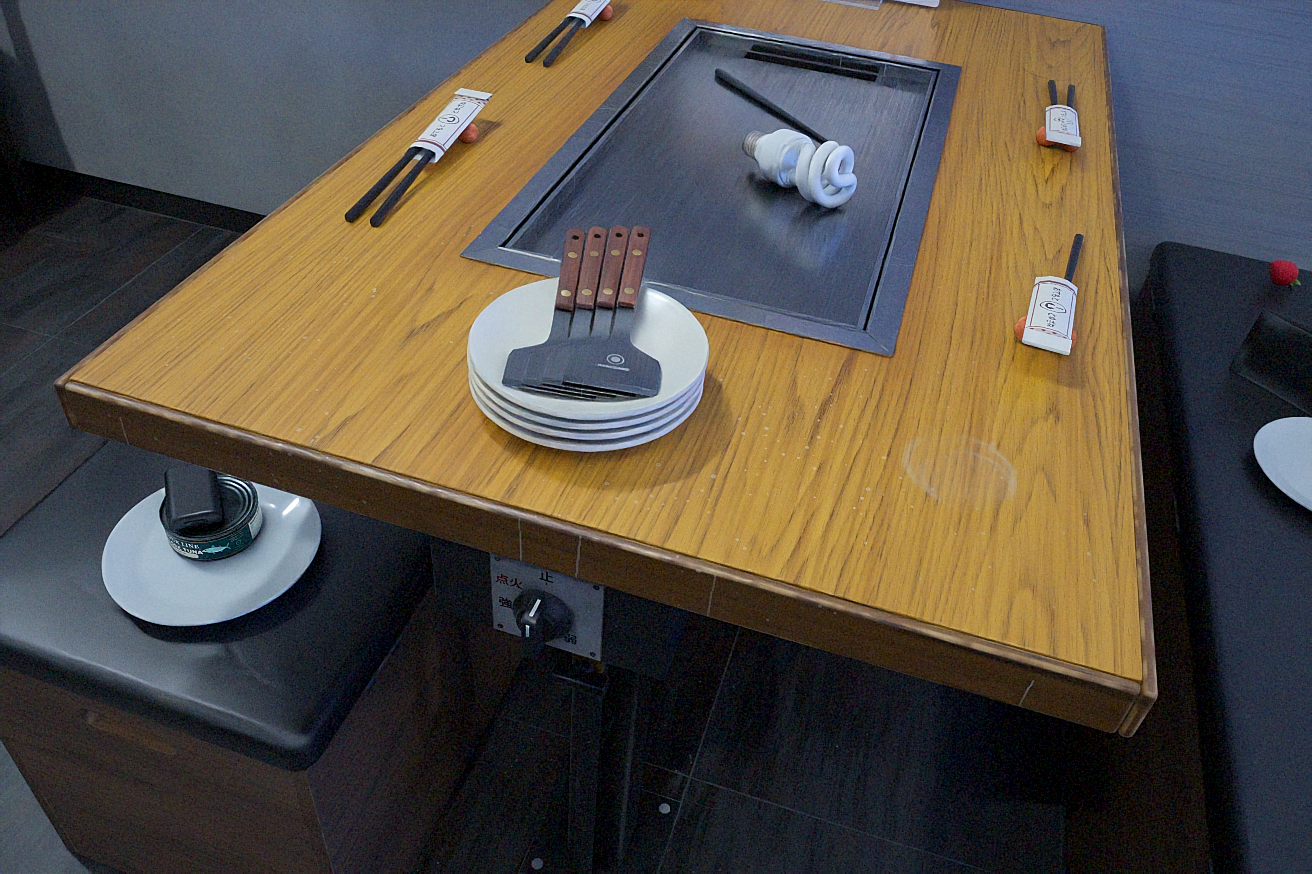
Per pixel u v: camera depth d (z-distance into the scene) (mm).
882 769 1304
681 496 647
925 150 1058
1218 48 1411
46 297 1972
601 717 975
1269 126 1449
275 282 801
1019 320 798
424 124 1036
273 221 872
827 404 728
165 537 944
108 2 1939
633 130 1089
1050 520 651
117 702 847
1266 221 1529
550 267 837
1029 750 1338
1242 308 1394
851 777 1292
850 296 865
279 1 1825
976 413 731
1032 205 986
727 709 1359
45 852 1149
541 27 1269
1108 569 622
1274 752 852
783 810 1252
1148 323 1499
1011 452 700
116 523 963
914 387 750
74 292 1990
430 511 647
